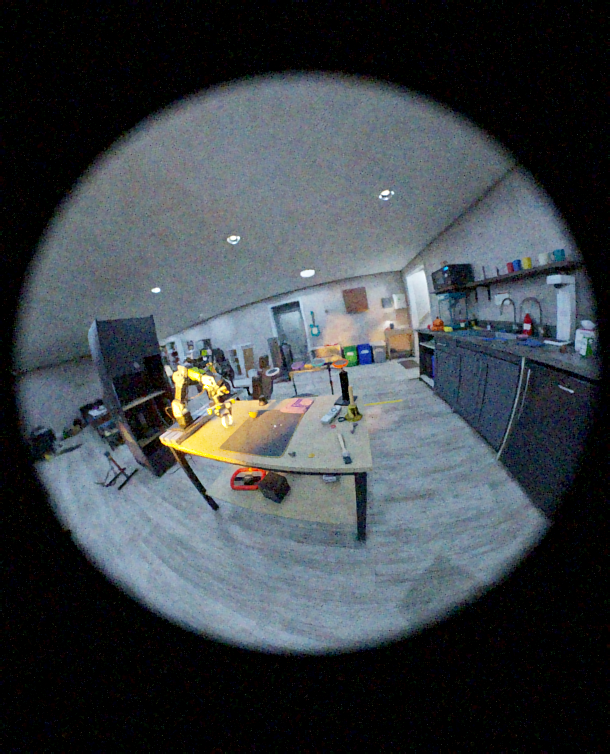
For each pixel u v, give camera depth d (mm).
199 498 1033
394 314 3749
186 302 2930
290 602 345
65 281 616
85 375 3112
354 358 4164
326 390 3046
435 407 1693
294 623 242
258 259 2080
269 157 579
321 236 1756
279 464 546
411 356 3990
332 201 1109
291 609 310
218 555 581
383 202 1118
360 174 782
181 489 1113
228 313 5078
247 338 5136
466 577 231
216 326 5315
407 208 1177
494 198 604
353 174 785
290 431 747
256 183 776
